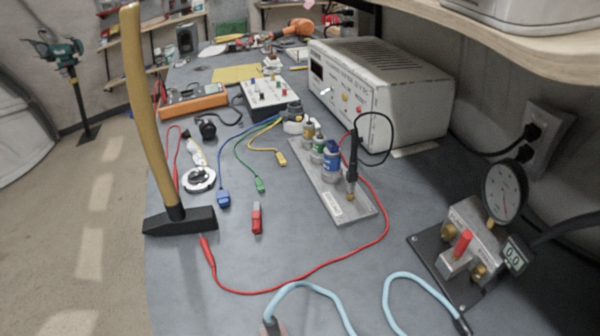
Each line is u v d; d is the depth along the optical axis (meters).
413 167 0.512
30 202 1.682
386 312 0.293
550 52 0.149
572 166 0.311
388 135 0.526
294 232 0.406
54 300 1.077
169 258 0.364
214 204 0.452
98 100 2.671
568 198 0.322
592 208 0.303
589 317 0.253
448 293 0.300
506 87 0.419
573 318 0.251
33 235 1.415
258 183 0.477
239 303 0.316
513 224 0.376
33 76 2.198
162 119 0.680
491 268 0.273
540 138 0.319
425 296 0.309
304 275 0.345
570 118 0.285
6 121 2.004
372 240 0.389
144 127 0.301
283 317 0.302
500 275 0.285
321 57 0.644
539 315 0.250
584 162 0.299
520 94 0.385
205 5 2.625
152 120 0.303
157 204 0.450
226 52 1.138
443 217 0.412
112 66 2.548
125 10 0.217
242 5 2.751
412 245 0.370
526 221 0.343
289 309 0.311
